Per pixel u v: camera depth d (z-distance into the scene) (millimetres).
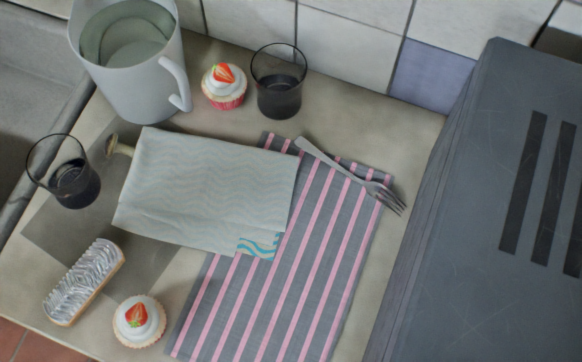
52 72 1126
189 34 967
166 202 844
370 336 759
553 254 518
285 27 863
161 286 808
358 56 858
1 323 1611
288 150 883
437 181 629
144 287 807
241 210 838
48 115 1123
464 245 521
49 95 1140
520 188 541
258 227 835
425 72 832
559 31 664
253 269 815
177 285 809
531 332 492
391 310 622
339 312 792
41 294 803
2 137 1105
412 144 892
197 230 830
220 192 850
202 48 956
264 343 777
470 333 491
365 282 811
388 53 825
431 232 533
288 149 884
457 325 494
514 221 529
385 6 742
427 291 505
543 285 507
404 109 915
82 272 796
